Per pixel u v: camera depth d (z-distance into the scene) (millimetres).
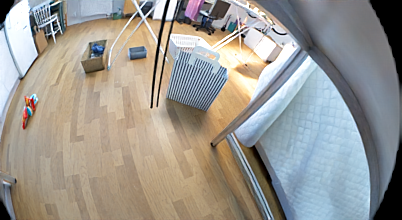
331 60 172
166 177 676
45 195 257
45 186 293
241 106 1272
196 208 607
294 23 152
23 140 304
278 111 589
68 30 1275
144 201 551
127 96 914
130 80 1017
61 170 426
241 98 1357
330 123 365
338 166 297
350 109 154
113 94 880
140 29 1731
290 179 605
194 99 983
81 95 765
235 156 680
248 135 768
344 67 107
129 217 463
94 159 575
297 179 545
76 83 801
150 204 551
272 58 2703
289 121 609
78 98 740
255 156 954
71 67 869
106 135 690
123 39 1407
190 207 603
